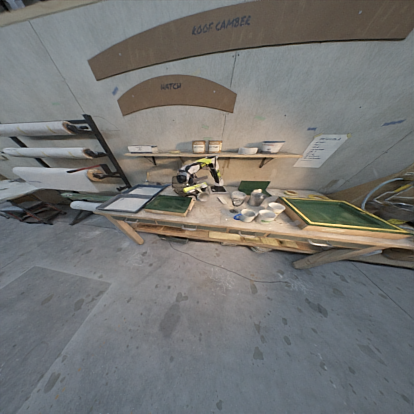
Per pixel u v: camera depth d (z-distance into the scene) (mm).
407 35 463
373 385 565
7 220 1798
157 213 762
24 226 1665
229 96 686
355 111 650
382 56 509
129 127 924
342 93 608
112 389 564
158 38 569
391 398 536
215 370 607
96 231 1555
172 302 864
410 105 601
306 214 647
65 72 730
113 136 1005
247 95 673
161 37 565
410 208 662
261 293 907
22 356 654
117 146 1073
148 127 900
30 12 576
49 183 1118
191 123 830
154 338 707
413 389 555
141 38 578
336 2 438
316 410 515
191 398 542
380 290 916
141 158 1131
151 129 907
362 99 612
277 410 515
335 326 744
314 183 1028
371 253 960
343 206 732
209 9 493
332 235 578
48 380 587
